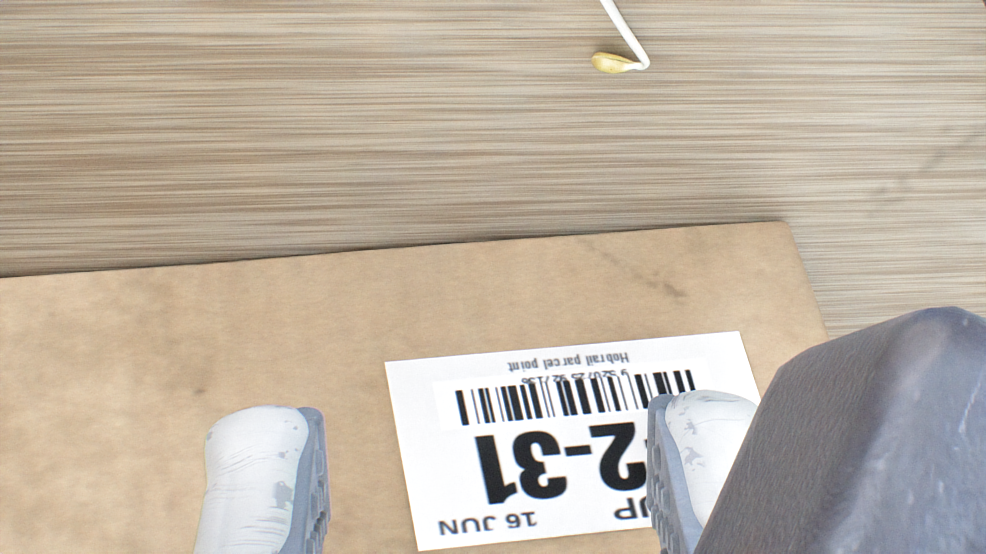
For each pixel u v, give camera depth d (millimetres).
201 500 434
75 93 447
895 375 103
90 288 474
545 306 481
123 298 472
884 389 103
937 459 101
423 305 478
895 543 100
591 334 476
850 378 107
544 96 472
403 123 470
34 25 434
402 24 452
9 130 450
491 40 459
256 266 483
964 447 101
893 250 526
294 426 252
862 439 102
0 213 465
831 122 493
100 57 442
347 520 434
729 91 481
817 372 114
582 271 490
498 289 484
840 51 480
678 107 482
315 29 448
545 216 496
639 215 502
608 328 478
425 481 442
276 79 455
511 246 494
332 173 475
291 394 457
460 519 435
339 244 490
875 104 492
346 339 469
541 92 471
